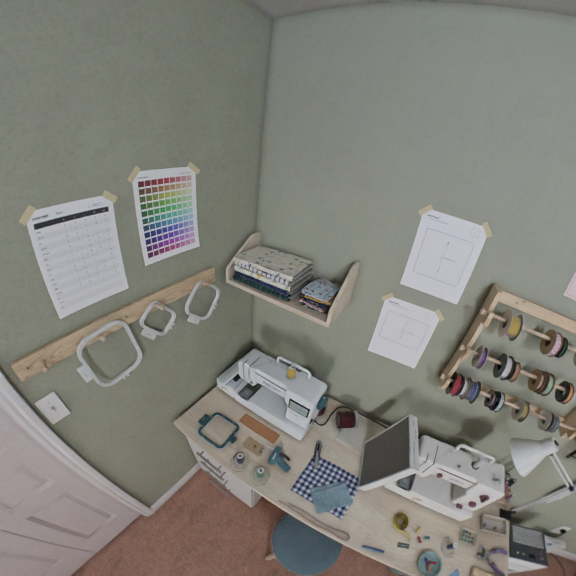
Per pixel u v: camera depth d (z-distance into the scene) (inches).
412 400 38.23
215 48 21.07
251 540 40.56
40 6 7.27
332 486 31.94
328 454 37.12
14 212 12.99
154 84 18.27
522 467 18.32
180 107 21.92
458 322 29.37
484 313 24.07
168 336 33.62
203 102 23.86
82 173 16.85
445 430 36.35
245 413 43.24
